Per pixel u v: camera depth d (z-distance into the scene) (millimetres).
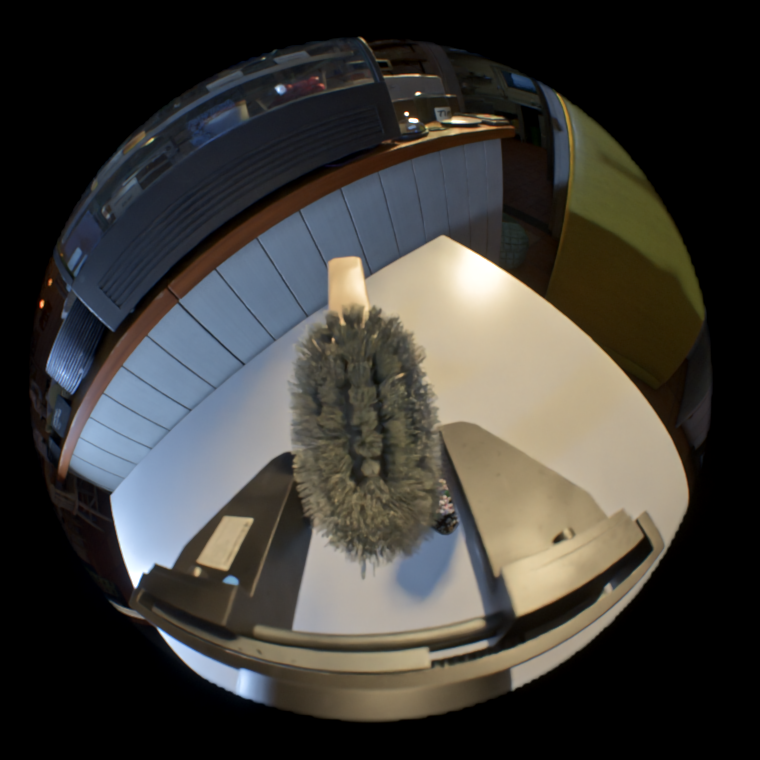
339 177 399
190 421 440
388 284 464
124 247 264
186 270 357
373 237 600
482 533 55
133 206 229
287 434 375
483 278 420
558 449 270
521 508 58
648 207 298
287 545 73
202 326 496
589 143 309
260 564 56
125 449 515
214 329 517
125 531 357
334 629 229
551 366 320
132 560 318
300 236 496
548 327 348
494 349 356
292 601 62
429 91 451
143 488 398
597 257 654
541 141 2276
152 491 389
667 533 120
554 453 270
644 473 205
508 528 53
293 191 380
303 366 106
